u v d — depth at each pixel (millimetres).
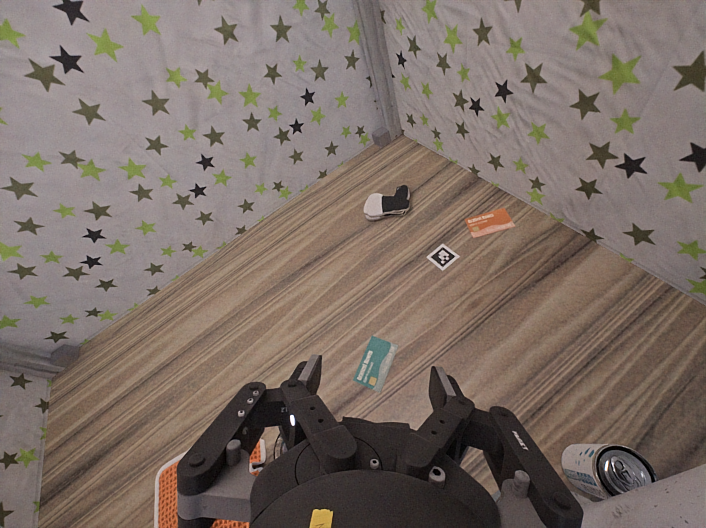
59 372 693
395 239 630
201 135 585
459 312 505
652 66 301
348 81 685
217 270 732
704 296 403
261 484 91
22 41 387
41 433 598
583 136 409
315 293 611
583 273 482
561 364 421
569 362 419
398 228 644
